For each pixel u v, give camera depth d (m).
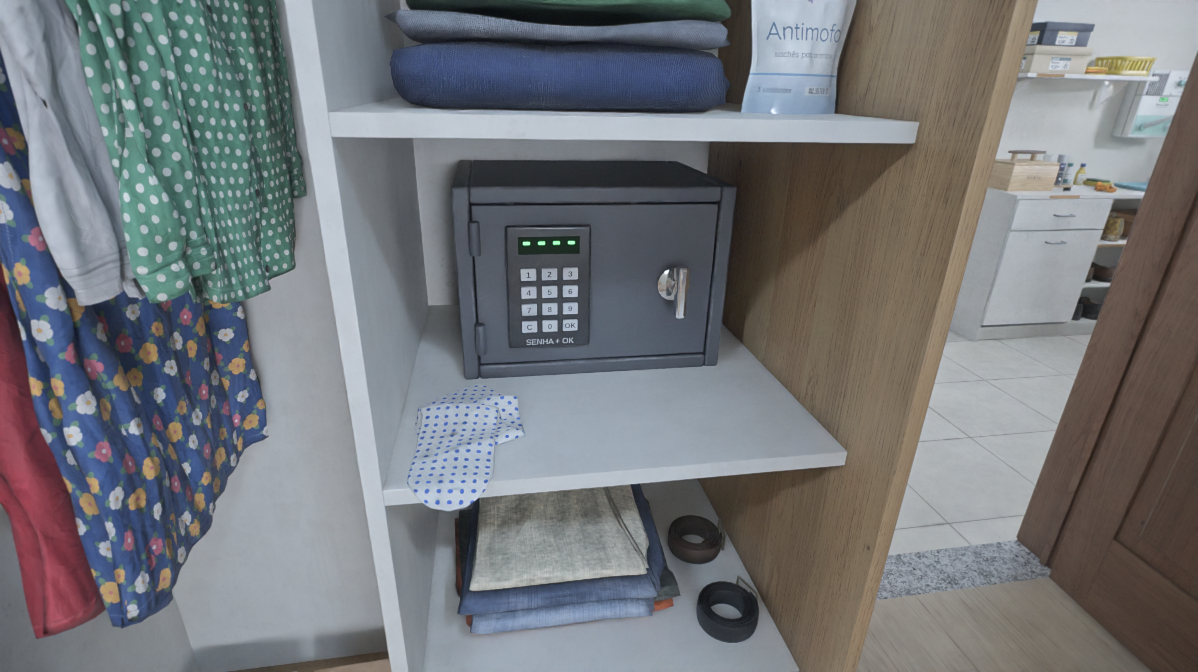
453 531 1.023
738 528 0.983
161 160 0.527
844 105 0.638
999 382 2.875
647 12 0.521
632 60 0.523
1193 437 1.336
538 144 0.982
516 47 0.518
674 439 0.676
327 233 0.478
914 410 0.558
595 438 0.674
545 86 0.511
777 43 0.584
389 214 0.694
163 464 0.695
